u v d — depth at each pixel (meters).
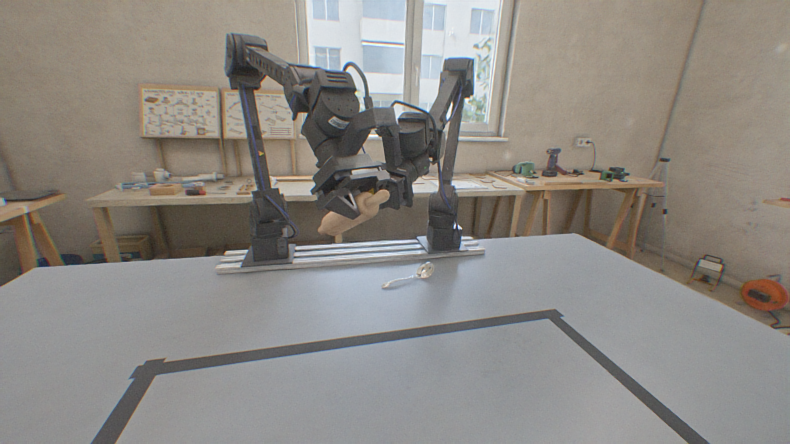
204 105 2.106
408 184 0.570
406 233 2.822
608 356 0.644
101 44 1.941
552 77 2.648
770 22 2.334
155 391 0.531
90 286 0.825
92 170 2.144
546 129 2.793
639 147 3.075
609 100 2.837
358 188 0.531
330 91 0.448
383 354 0.629
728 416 0.521
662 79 2.886
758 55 2.406
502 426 0.492
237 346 0.637
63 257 2.234
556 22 2.507
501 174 2.639
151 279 0.868
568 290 0.883
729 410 0.532
